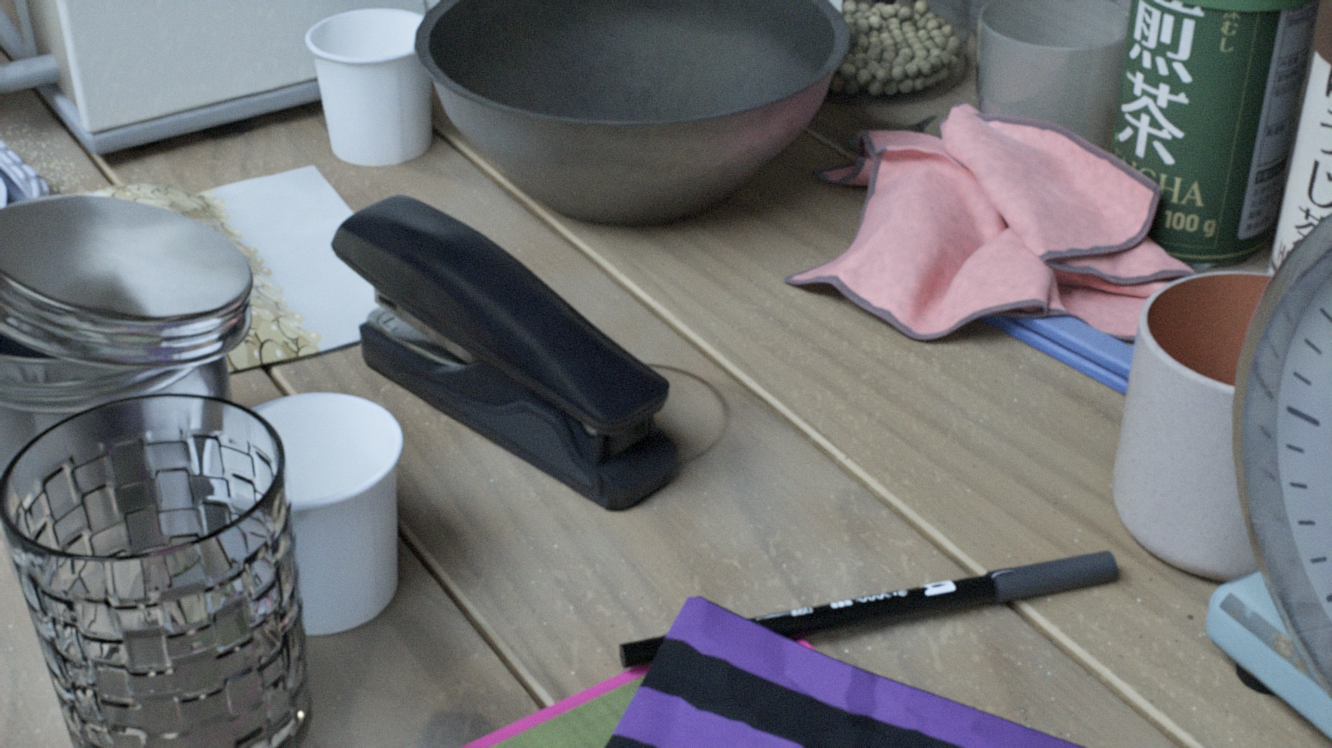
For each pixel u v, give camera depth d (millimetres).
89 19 824
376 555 578
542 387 635
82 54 830
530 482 655
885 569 612
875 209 787
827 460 665
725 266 784
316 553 563
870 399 697
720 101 881
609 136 740
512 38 878
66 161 872
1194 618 590
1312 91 683
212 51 864
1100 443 672
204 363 573
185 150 883
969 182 795
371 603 587
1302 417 507
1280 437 517
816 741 536
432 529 632
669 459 648
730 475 658
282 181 850
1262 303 496
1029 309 721
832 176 850
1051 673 569
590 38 895
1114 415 687
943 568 613
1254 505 521
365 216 684
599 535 629
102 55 835
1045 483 652
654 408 631
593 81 892
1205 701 557
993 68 960
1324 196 686
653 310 760
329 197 836
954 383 706
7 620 592
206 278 572
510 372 647
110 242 575
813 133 897
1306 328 496
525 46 881
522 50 880
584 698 554
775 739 536
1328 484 505
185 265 576
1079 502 642
